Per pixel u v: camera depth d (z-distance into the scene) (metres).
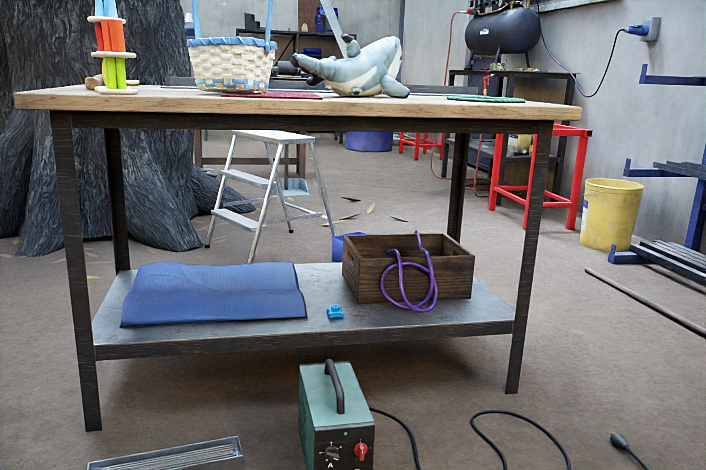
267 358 1.839
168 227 2.881
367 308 1.658
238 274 1.784
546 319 2.216
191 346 1.438
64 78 2.860
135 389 1.637
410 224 3.538
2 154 2.905
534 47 4.562
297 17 8.351
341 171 5.318
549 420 1.561
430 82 6.931
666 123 3.205
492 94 5.441
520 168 4.831
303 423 1.370
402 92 1.508
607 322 2.209
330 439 1.184
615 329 2.149
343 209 3.859
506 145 4.001
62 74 2.857
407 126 1.391
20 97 1.153
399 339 1.557
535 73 3.896
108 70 1.202
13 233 2.988
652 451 1.446
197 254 2.828
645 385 1.760
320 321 1.561
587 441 1.477
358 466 1.218
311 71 1.371
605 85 3.715
